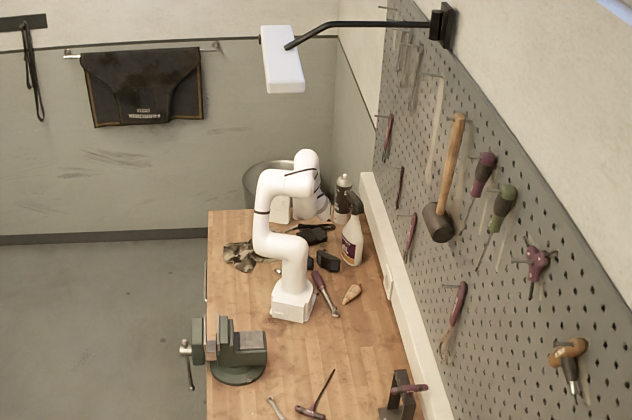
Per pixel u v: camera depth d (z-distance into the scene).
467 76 1.406
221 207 3.768
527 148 1.150
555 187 1.048
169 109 3.278
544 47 1.052
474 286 1.457
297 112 3.457
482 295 1.363
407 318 1.886
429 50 1.663
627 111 0.817
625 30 0.802
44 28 3.009
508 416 1.220
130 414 2.836
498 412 1.272
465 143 1.433
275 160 3.562
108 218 3.729
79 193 3.605
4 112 3.251
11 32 3.000
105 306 3.390
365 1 2.509
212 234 2.481
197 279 3.590
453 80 1.491
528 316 1.131
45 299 3.407
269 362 1.982
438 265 1.676
